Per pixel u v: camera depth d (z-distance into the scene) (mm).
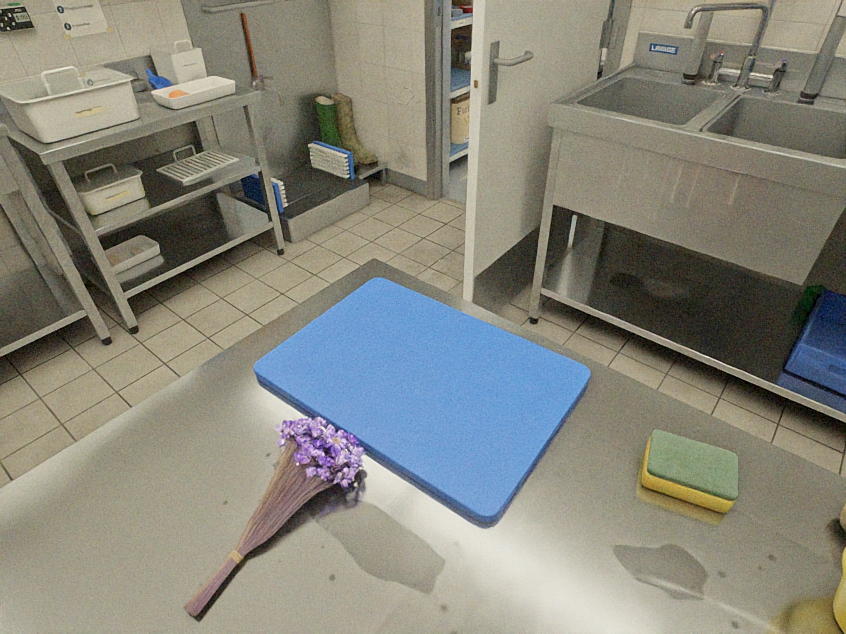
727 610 484
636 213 1667
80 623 482
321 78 3086
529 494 583
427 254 2676
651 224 1653
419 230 2869
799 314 1946
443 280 2494
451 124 3370
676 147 1469
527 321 2249
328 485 566
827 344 1802
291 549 536
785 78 1771
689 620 478
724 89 1802
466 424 643
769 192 1393
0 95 1758
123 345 2154
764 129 1750
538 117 1884
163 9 2296
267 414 678
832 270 1979
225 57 2586
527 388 689
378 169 3197
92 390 1956
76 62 2124
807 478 593
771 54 1763
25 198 1723
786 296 2035
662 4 1906
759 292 2057
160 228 2514
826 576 507
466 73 3332
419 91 2824
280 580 511
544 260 2014
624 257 2265
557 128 1707
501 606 490
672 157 1510
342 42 3001
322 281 2499
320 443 583
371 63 2941
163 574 516
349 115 3135
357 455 591
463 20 2884
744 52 1808
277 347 757
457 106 3295
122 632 475
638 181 1611
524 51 1638
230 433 654
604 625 476
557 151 1749
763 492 580
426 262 2618
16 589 506
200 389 714
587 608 488
